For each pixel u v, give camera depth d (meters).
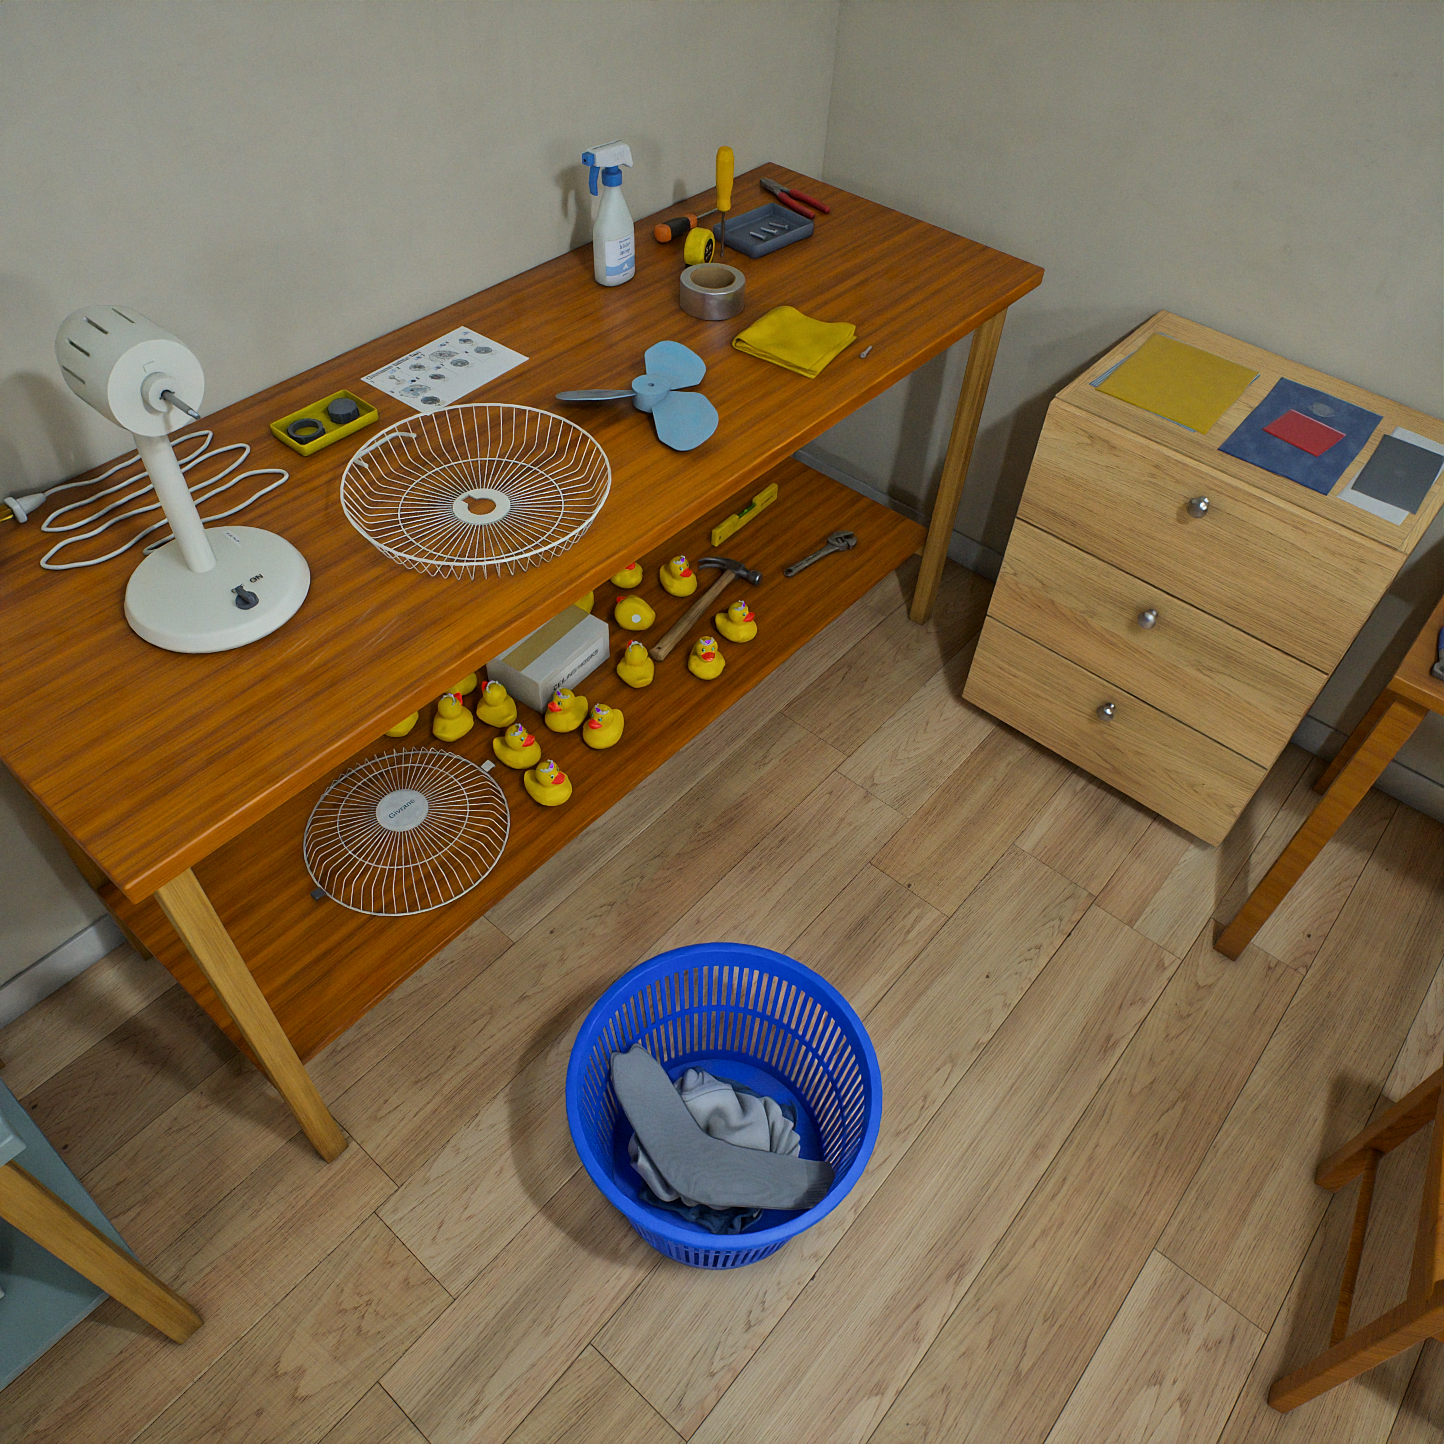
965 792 2.311
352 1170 1.747
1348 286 1.873
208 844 1.118
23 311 1.330
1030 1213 1.749
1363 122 1.727
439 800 1.941
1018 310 2.310
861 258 1.996
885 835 2.229
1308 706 1.856
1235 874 2.202
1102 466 1.860
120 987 1.936
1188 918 2.129
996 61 2.051
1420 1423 1.572
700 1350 1.600
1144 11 1.842
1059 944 2.078
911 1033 1.946
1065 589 2.057
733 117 2.123
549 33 1.704
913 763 2.358
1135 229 2.057
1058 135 2.053
